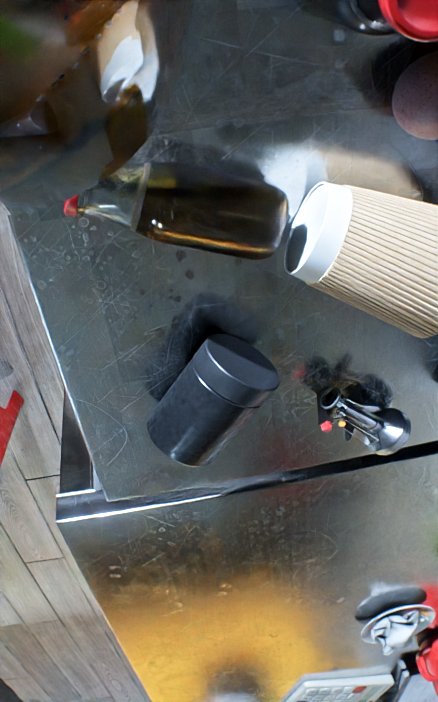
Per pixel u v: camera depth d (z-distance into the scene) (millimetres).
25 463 1674
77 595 2104
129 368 532
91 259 465
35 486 1735
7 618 2145
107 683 2585
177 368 540
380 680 1029
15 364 1471
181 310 505
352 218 401
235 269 489
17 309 1381
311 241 419
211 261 482
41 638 2263
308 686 991
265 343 538
